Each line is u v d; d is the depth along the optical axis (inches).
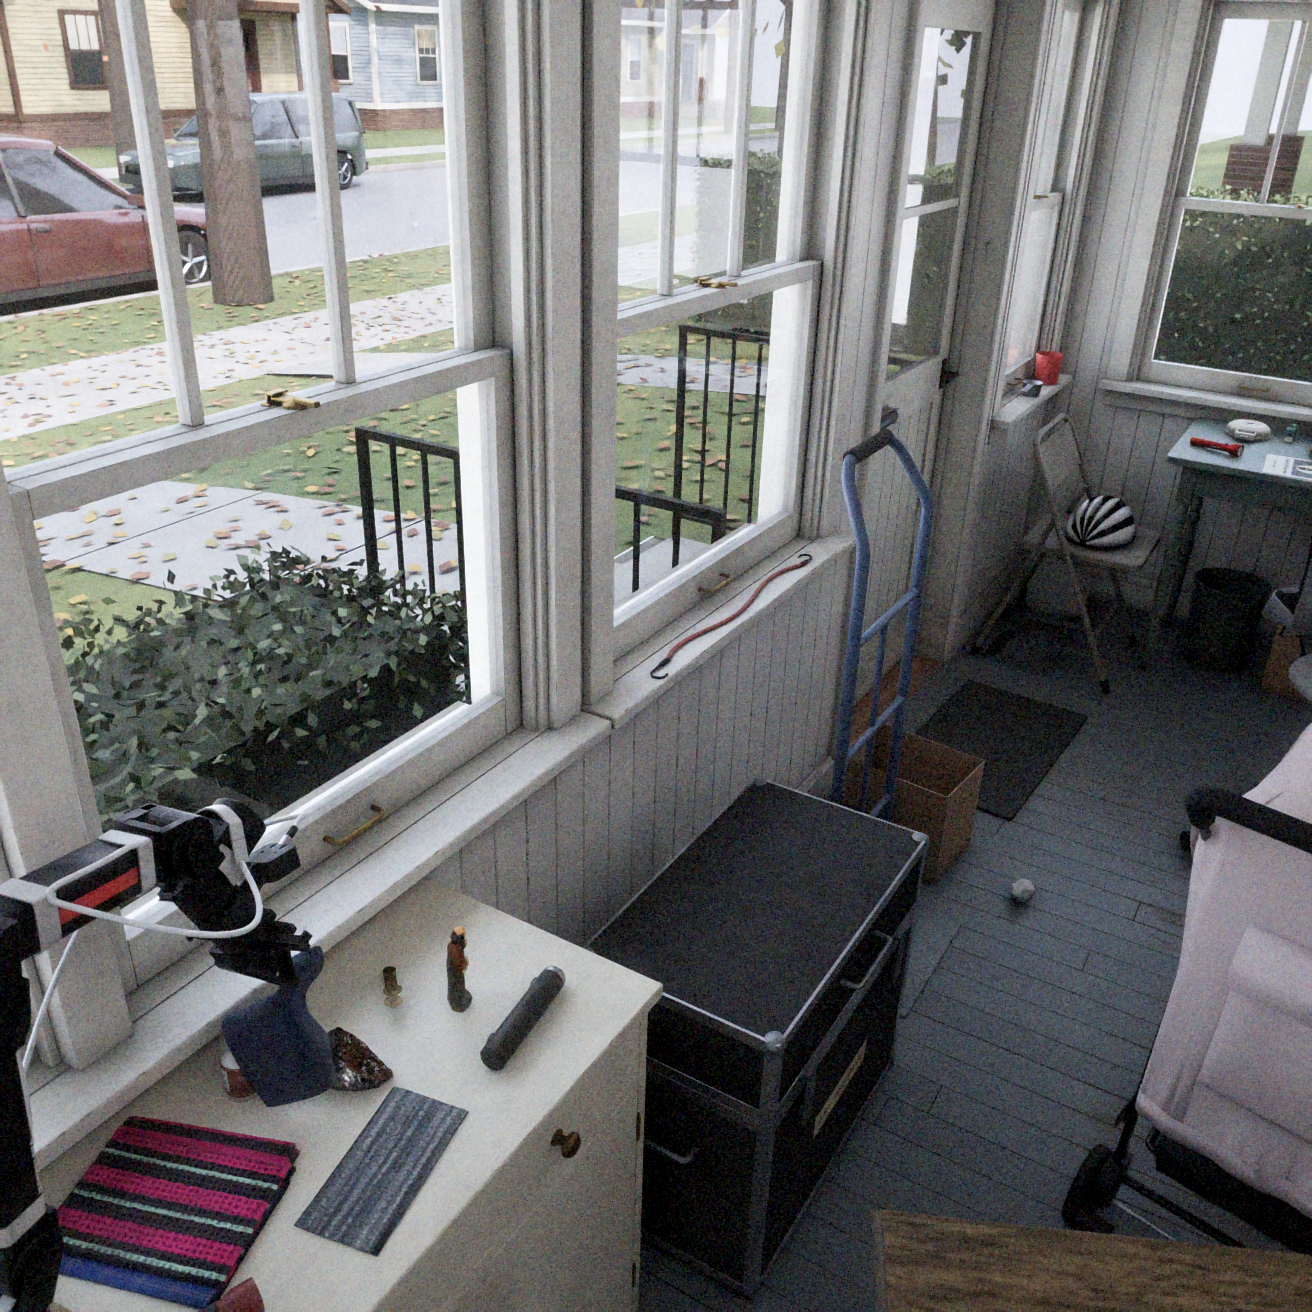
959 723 143.98
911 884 84.24
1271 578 165.91
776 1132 70.85
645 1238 80.03
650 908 76.79
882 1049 90.53
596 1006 59.94
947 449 147.51
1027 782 132.65
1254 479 142.70
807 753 122.06
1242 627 155.70
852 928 75.61
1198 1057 65.13
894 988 88.47
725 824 85.38
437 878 70.68
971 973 105.16
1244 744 142.16
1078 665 159.55
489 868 75.36
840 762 93.40
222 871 47.87
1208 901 63.52
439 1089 54.86
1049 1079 94.41
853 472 86.06
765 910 76.95
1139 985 104.36
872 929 77.93
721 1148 72.35
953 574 153.40
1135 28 149.67
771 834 84.45
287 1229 48.12
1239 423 153.50
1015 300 141.82
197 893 47.16
